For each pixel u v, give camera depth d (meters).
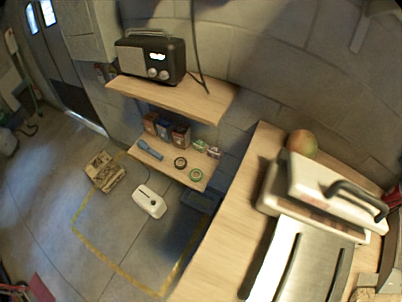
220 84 0.541
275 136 0.563
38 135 1.712
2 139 1.229
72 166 1.487
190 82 0.543
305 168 0.340
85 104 1.407
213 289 0.331
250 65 0.458
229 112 0.659
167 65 0.445
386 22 0.107
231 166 0.957
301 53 0.345
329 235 0.336
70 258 1.035
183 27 0.441
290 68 0.399
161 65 0.454
